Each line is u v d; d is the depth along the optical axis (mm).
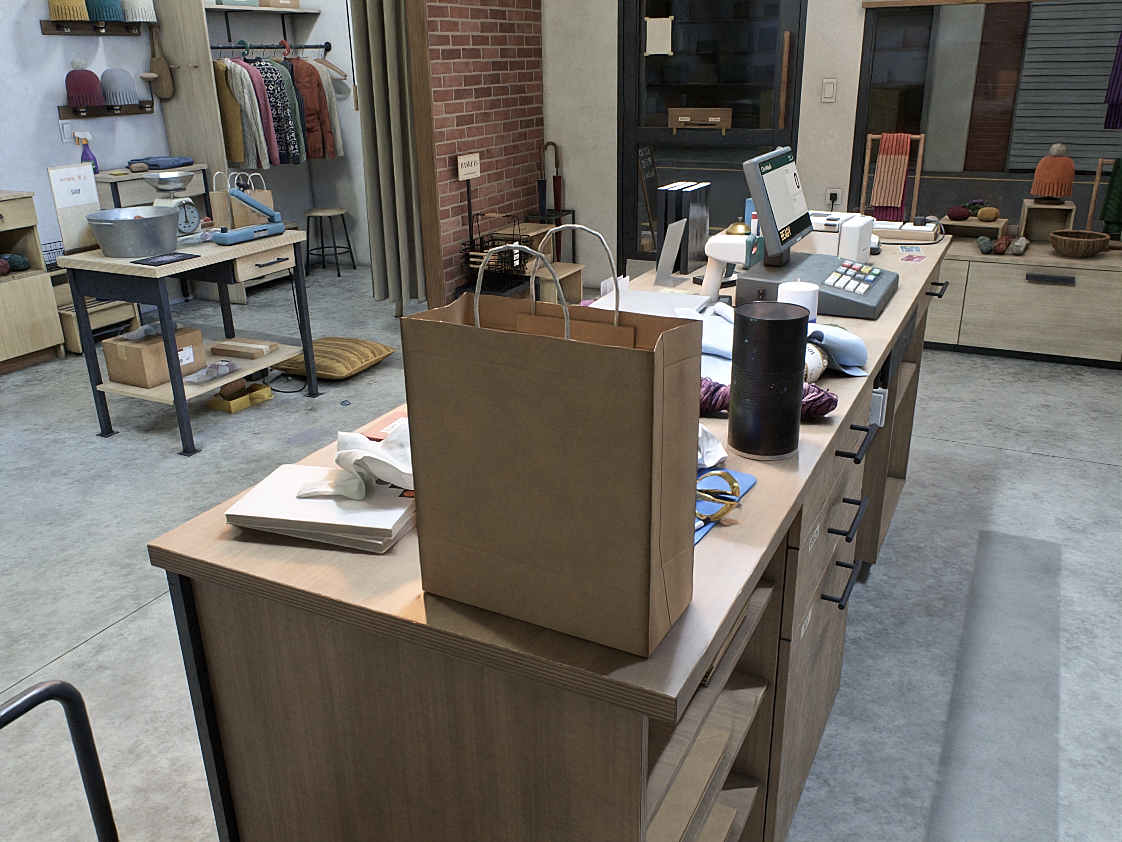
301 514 1096
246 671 1129
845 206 5214
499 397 852
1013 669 2292
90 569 2829
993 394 4103
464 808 1030
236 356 4085
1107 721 2110
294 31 6475
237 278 3749
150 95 5535
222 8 5590
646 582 841
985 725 2105
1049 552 2817
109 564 2855
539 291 5411
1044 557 2790
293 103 5901
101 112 5247
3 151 4806
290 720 1122
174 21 5352
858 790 1928
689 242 2345
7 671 2361
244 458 3598
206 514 1166
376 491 1149
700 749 1281
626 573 849
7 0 4710
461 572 950
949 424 3787
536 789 968
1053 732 2079
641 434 792
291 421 3957
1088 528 2952
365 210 6716
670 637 902
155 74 5352
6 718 959
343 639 1026
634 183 5739
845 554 1852
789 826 1721
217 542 1097
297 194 6752
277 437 3792
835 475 1580
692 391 865
